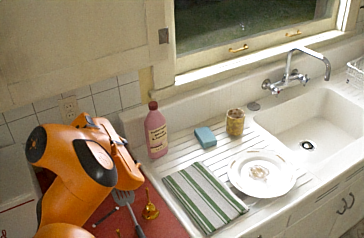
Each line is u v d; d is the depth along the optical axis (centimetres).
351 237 198.5
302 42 173.1
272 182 119.9
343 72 188.2
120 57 85.7
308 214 134.5
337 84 177.0
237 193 117.1
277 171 124.3
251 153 130.9
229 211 109.5
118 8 79.2
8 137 111.8
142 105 136.6
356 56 197.1
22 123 112.2
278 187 116.3
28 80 75.3
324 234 164.5
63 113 118.8
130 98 132.3
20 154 105.0
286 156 132.0
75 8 73.5
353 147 135.0
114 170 59.5
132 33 84.9
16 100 76.1
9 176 96.8
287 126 174.2
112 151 74.8
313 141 166.9
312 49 178.0
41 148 55.0
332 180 119.5
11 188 92.8
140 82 131.9
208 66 151.2
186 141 140.7
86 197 56.1
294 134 171.8
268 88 159.2
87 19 76.5
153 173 126.2
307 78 165.5
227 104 154.7
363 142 137.3
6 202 88.8
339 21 185.4
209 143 135.9
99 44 81.5
